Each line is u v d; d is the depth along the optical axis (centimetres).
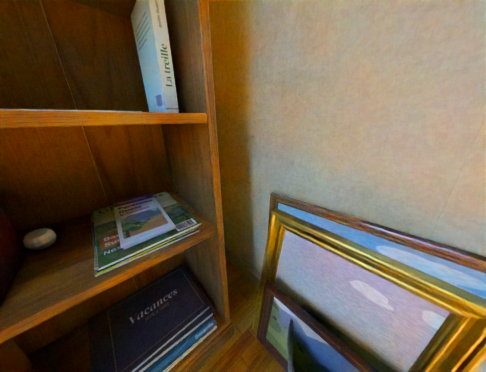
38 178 43.7
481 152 24.4
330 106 38.0
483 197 25.2
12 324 24.0
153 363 47.6
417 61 26.9
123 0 39.9
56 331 54.5
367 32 30.5
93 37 43.8
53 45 40.0
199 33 30.5
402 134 30.2
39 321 25.7
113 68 47.8
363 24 30.7
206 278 62.7
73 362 49.7
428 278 28.6
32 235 36.7
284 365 51.7
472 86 23.7
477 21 22.2
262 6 44.6
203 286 68.4
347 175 38.8
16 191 41.8
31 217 44.6
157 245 37.7
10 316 25.0
